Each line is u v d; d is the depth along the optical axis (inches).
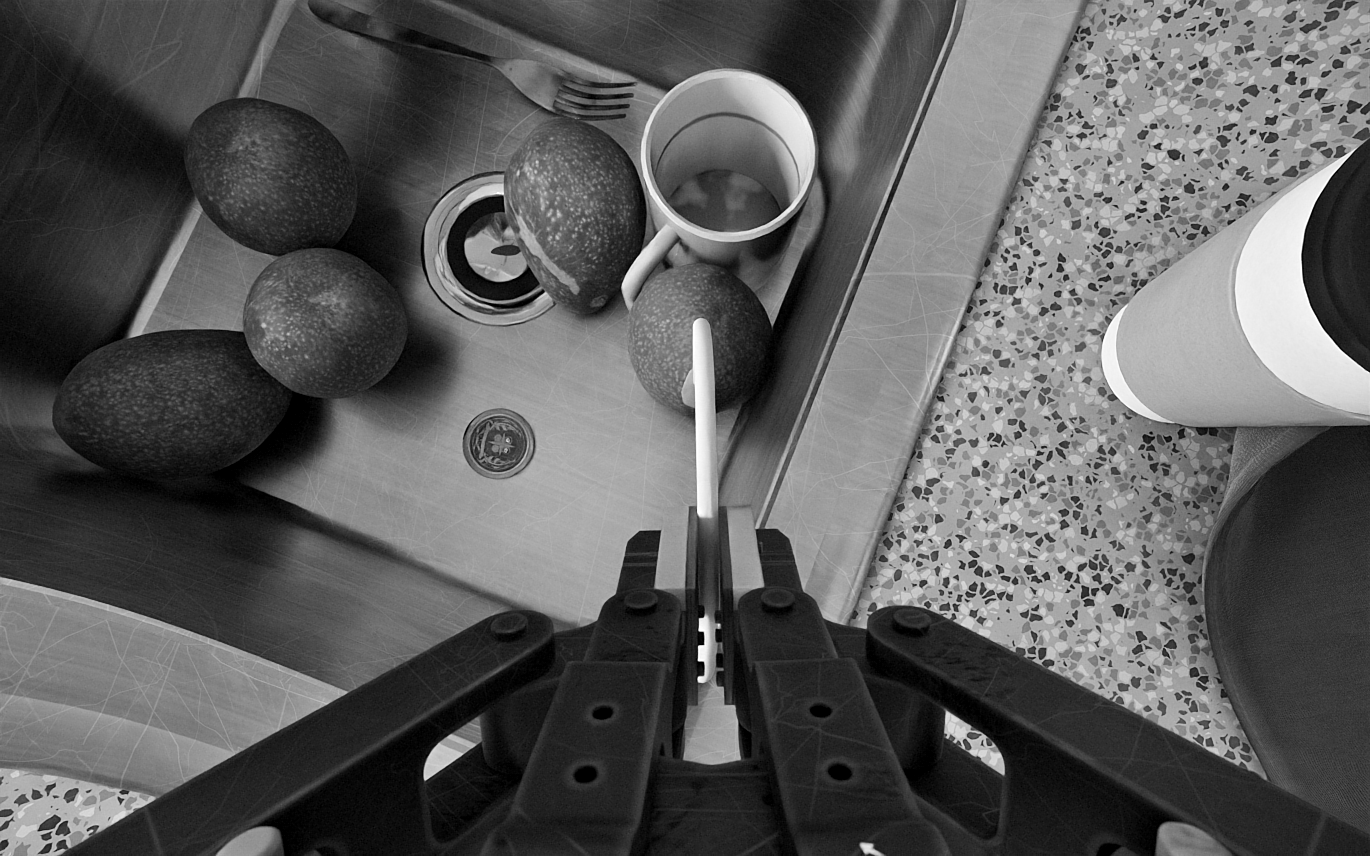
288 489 16.36
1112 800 3.09
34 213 14.50
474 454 16.34
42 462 14.12
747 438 14.94
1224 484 9.73
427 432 16.49
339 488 16.37
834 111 15.23
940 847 2.38
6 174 14.05
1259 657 9.34
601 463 16.44
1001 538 9.66
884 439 9.62
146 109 15.50
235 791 3.10
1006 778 3.50
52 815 9.34
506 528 16.30
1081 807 3.21
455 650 3.99
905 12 11.95
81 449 13.83
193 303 16.74
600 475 16.41
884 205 10.07
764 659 3.85
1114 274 9.99
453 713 3.61
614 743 3.00
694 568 4.89
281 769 3.20
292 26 17.34
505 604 15.89
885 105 13.19
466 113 17.18
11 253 14.44
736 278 13.63
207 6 16.01
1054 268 10.00
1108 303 9.95
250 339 13.74
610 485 16.39
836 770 2.89
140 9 15.02
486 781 4.13
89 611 9.49
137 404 13.55
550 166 13.64
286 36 17.31
